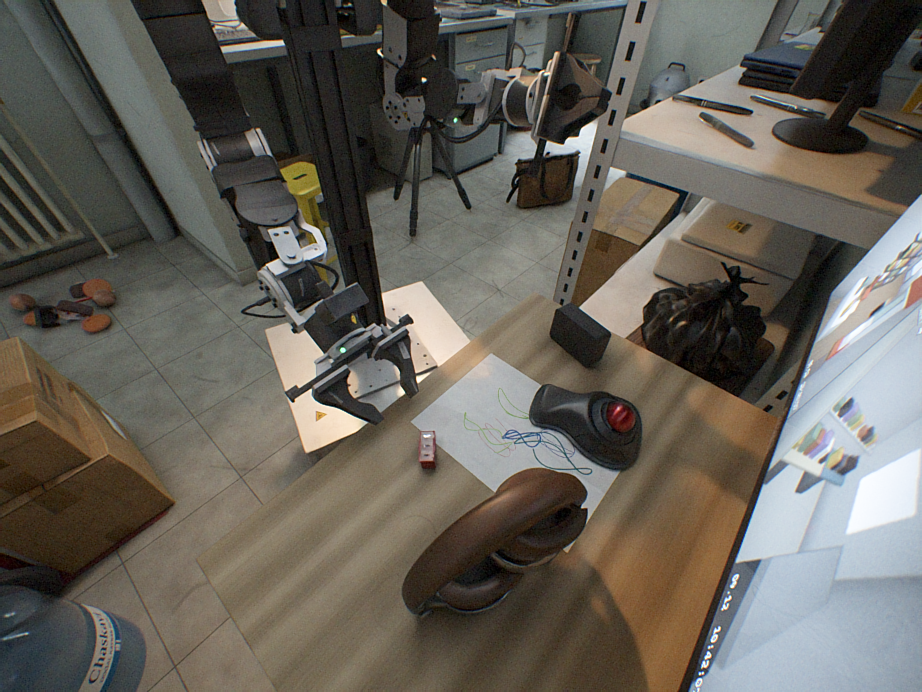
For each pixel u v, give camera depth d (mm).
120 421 1330
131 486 1010
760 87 796
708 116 620
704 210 1062
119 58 1302
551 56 3905
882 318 223
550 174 2391
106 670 776
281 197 458
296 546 396
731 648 158
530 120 488
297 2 469
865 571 118
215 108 483
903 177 500
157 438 1291
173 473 1211
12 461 798
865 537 127
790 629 133
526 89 479
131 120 1609
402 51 587
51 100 1627
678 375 573
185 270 1922
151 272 1901
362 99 2645
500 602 364
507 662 338
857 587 117
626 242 1309
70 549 967
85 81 1592
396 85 644
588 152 3200
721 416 525
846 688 99
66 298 1750
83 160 1787
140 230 2081
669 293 869
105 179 1876
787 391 602
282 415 1369
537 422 501
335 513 420
